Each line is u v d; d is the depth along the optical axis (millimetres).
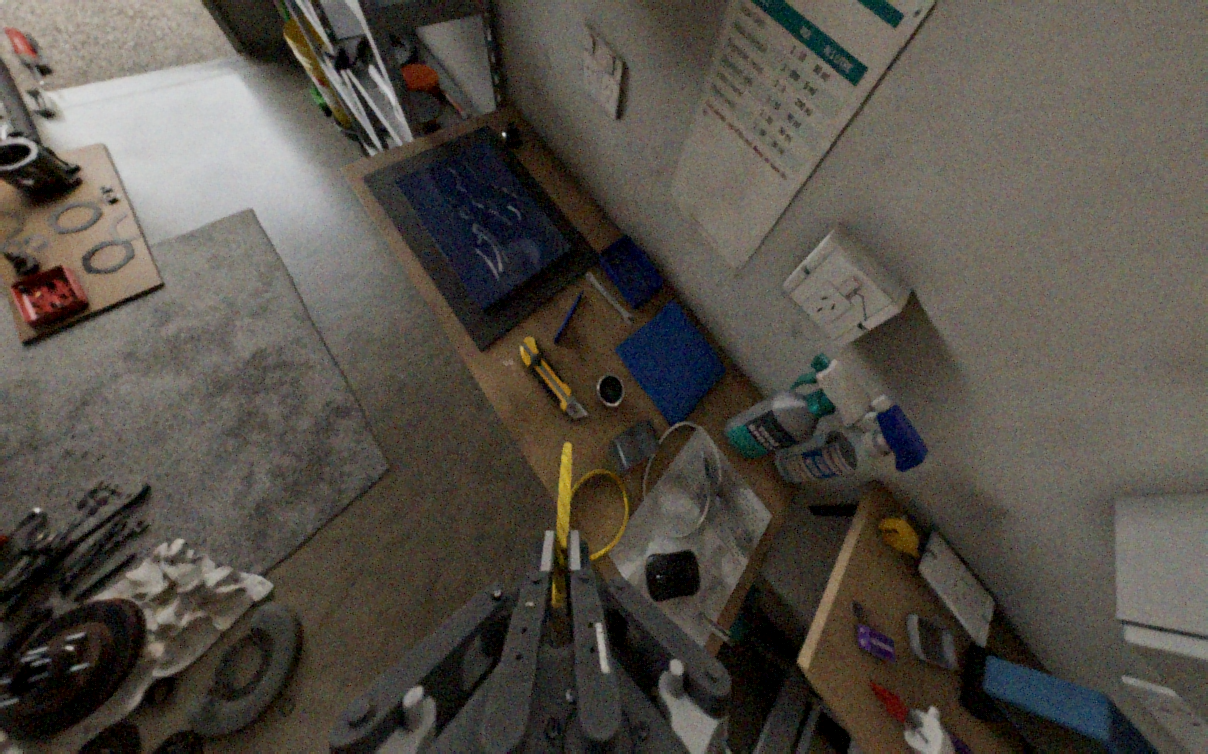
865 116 304
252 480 1122
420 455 1264
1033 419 320
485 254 592
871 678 393
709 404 584
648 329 606
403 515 1178
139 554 994
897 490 487
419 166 650
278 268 1426
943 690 405
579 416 511
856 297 352
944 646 421
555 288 606
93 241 1299
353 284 1474
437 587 1119
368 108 1106
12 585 886
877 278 338
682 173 499
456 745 70
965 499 414
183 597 959
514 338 554
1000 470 366
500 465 1311
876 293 334
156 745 866
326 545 1099
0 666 844
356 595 1066
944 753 345
